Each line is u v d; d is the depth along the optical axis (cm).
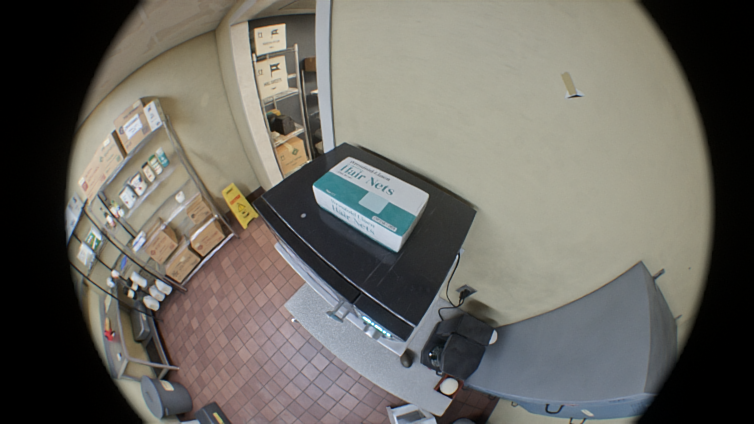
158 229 83.0
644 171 11.6
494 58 24.0
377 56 37.0
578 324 31.6
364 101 49.1
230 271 165.7
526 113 27.2
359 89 47.0
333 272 31.3
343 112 56.6
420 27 26.9
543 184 33.0
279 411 81.4
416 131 46.3
